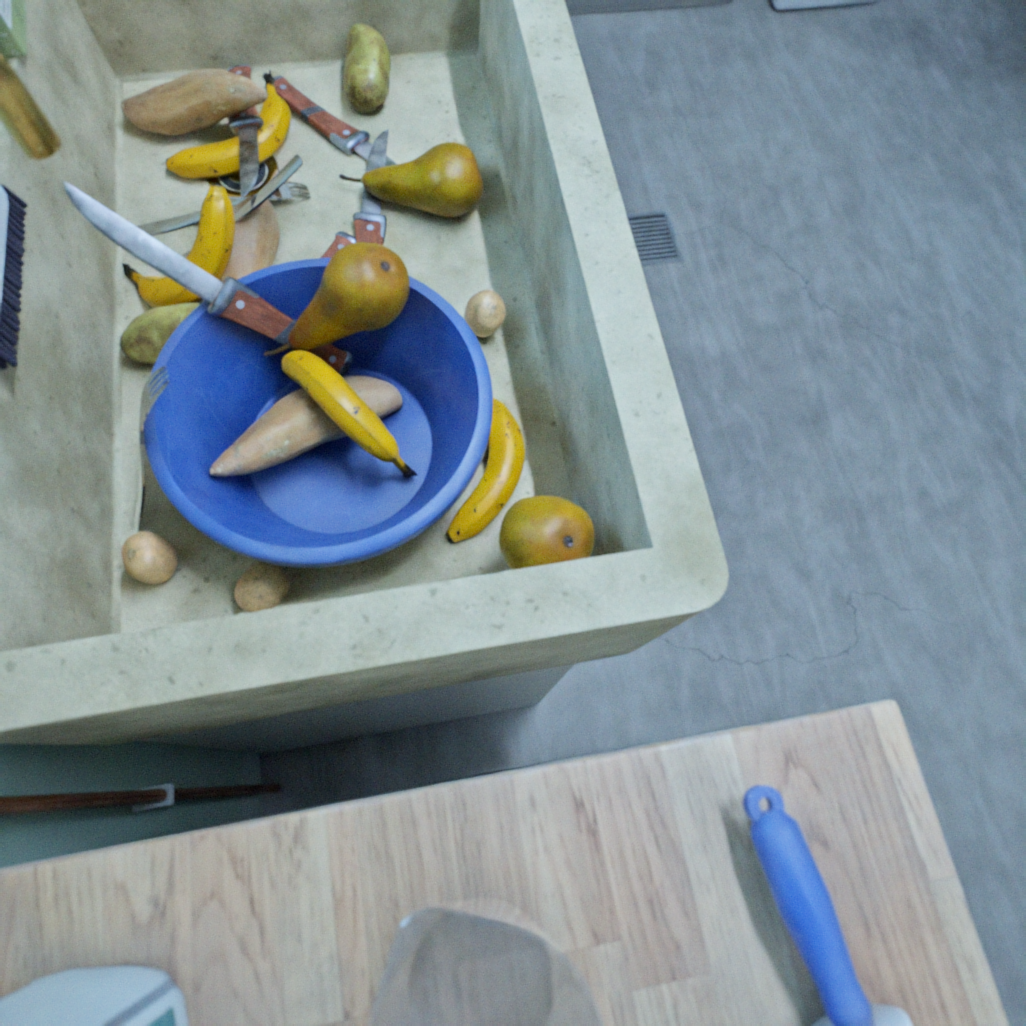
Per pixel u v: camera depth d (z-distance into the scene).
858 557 1.438
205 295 0.630
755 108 1.850
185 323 0.639
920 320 1.647
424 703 0.937
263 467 0.660
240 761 1.144
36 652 0.464
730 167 1.776
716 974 0.387
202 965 0.376
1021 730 1.336
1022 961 1.204
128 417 0.720
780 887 0.373
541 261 0.736
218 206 0.686
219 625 0.476
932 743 1.320
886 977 0.390
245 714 0.611
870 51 1.945
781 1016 0.382
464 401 0.658
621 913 0.394
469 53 0.918
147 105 0.804
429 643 0.479
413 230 0.818
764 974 0.388
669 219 1.703
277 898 0.388
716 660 1.352
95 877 0.387
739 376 1.570
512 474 0.683
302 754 1.256
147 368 0.740
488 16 0.830
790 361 1.590
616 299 0.583
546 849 0.403
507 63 0.764
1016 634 1.400
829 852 0.411
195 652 0.469
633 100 1.837
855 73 1.913
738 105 1.851
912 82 1.912
